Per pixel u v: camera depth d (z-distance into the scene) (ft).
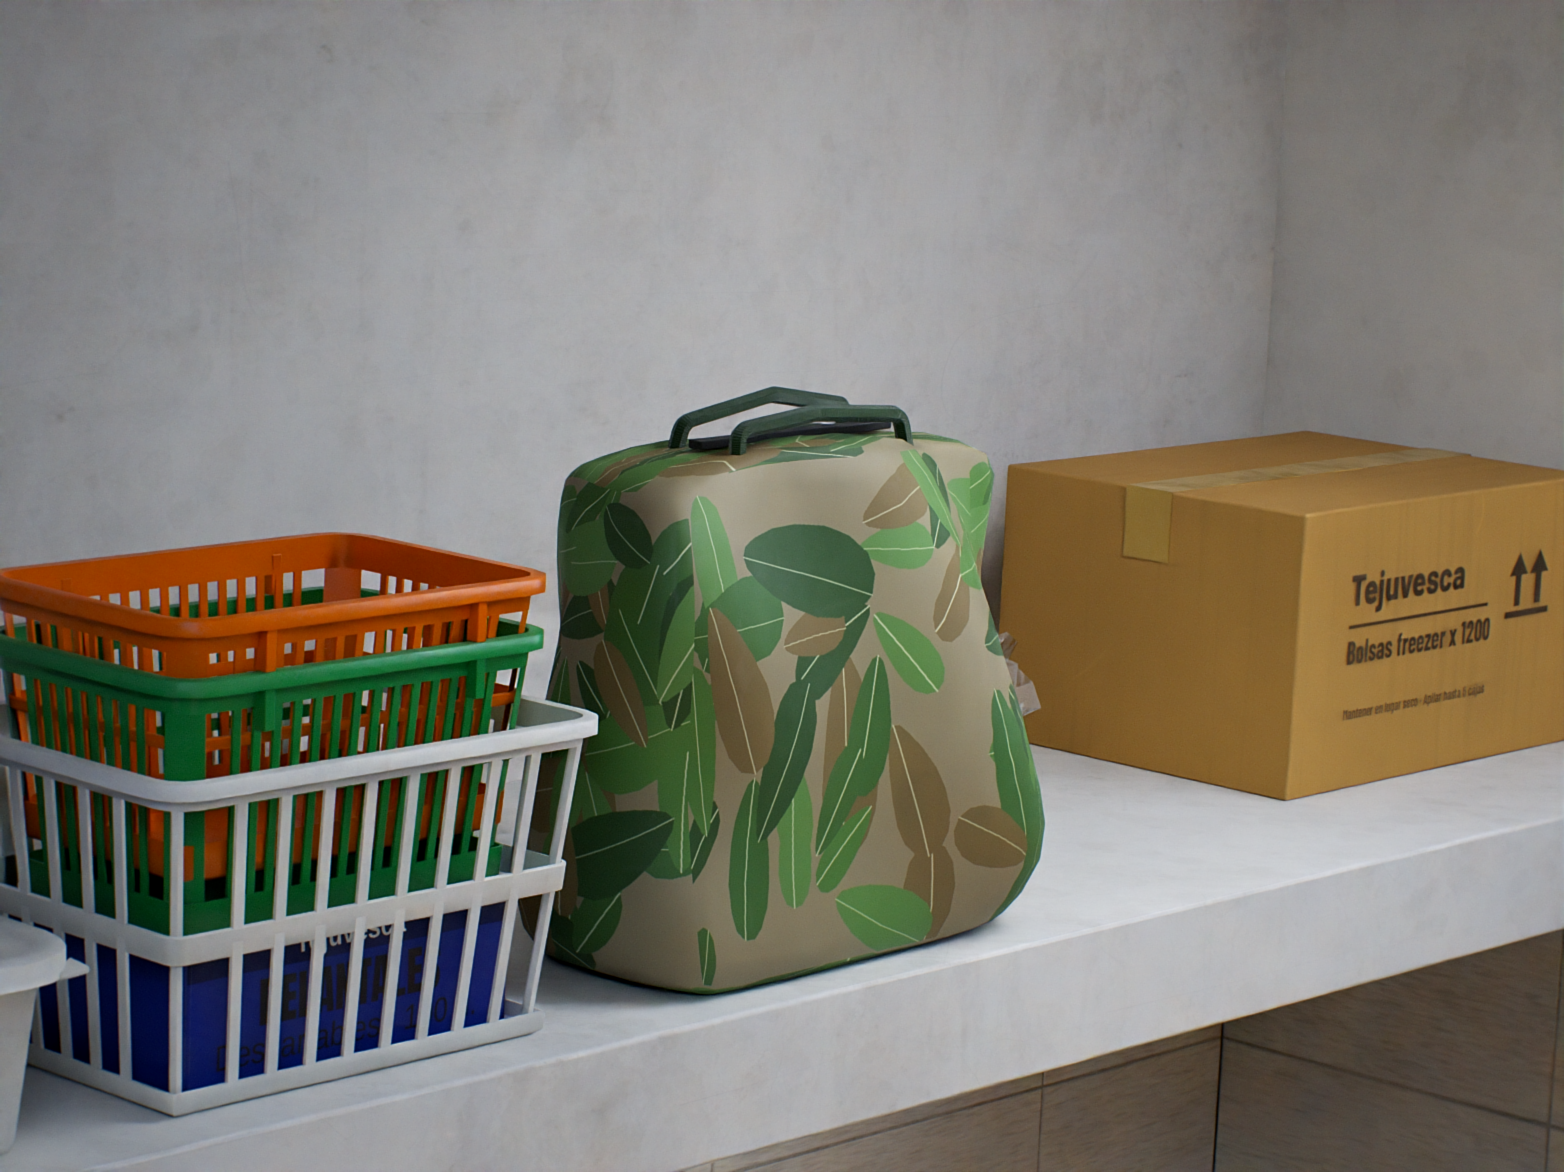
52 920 8.560
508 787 11.464
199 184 10.461
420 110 10.951
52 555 10.297
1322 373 13.600
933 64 12.363
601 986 9.532
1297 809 11.634
